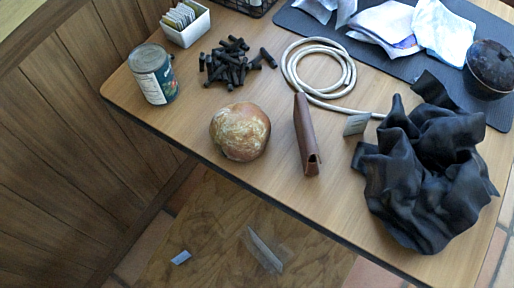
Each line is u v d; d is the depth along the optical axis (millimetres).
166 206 1349
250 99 645
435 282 477
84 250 1018
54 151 738
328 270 775
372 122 610
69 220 892
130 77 686
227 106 588
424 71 592
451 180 503
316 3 726
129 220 1175
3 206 665
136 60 576
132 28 765
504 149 571
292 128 612
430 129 527
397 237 474
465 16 728
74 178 838
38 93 628
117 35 737
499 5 757
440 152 522
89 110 777
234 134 547
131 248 1272
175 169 1287
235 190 878
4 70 534
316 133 605
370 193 516
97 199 963
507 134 585
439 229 505
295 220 835
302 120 534
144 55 578
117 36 738
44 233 823
